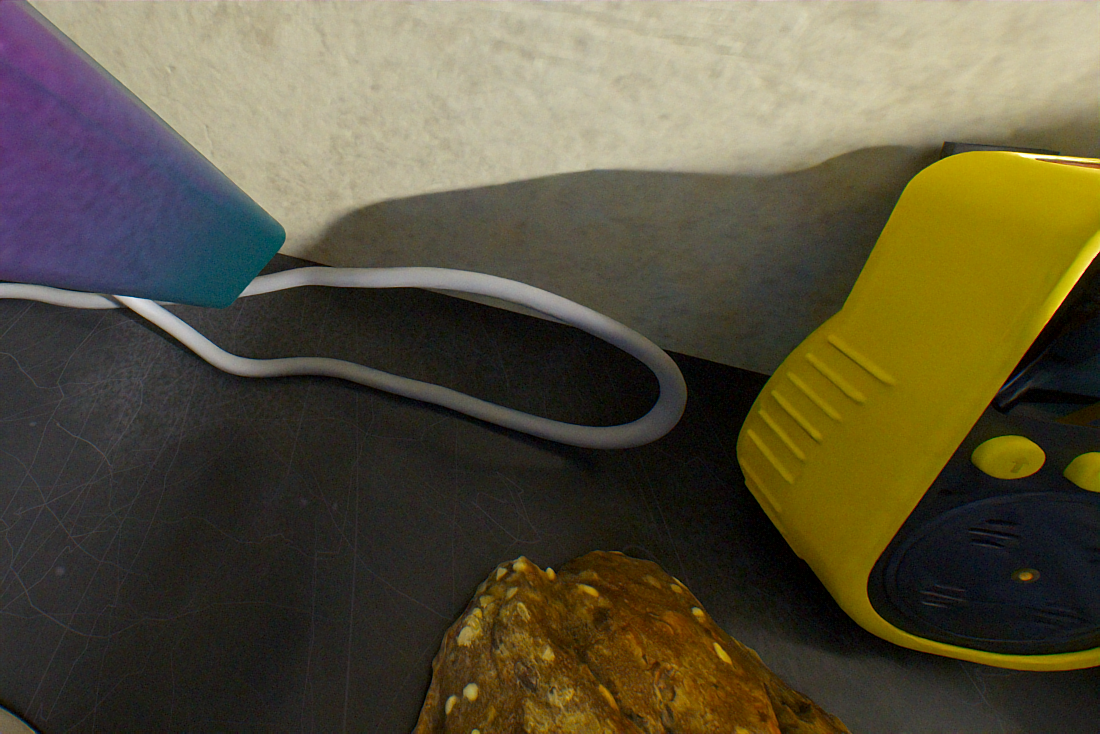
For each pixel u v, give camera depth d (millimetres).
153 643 108
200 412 152
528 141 141
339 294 195
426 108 144
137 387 159
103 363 166
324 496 134
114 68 173
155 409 153
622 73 120
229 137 177
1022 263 77
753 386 167
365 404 157
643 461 145
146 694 101
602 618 99
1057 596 94
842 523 101
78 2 159
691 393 164
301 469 139
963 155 91
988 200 83
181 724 98
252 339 176
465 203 163
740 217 135
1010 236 79
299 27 140
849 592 101
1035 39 93
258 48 149
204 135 181
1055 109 99
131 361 167
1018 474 85
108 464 139
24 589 115
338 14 133
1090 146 101
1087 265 72
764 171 125
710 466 144
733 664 90
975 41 96
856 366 102
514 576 109
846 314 105
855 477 100
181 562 120
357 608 114
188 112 176
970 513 91
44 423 148
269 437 147
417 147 154
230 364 159
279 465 140
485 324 185
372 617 113
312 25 138
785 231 134
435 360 171
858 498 99
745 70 112
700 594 118
